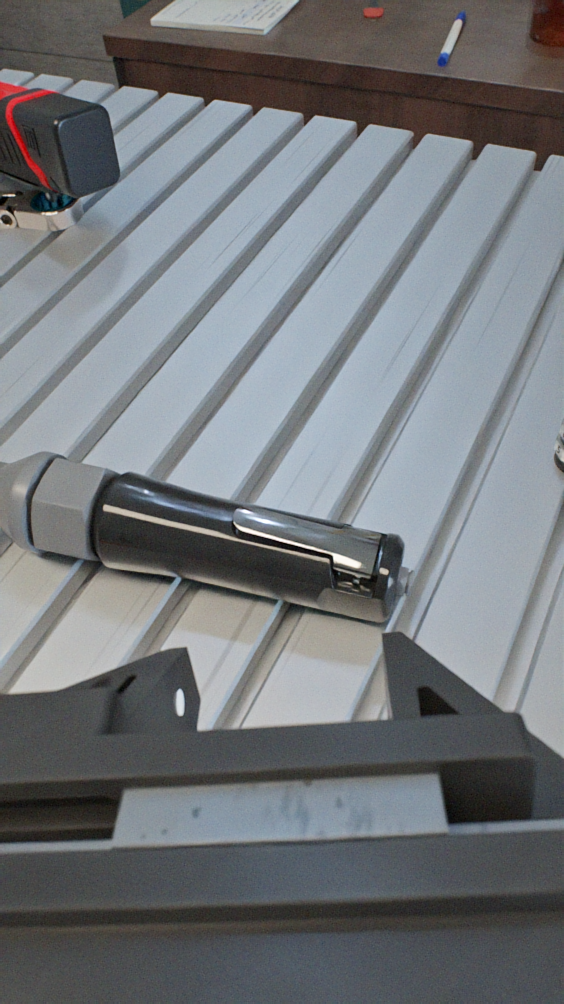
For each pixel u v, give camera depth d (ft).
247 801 0.295
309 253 1.346
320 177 1.562
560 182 1.431
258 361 1.178
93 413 1.135
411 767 0.293
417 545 0.943
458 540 0.944
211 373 1.169
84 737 0.324
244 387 1.144
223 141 1.670
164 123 1.707
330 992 0.234
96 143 1.313
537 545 0.929
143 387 1.220
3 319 1.297
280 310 1.275
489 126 2.379
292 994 0.235
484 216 1.378
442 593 0.898
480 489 0.991
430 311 1.221
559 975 0.229
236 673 0.855
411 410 1.142
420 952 0.241
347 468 1.029
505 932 0.243
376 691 0.870
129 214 1.476
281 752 0.303
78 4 5.717
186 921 0.258
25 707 0.344
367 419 1.083
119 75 2.870
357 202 1.442
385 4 2.709
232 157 1.584
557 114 2.245
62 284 1.353
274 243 1.374
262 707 0.828
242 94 2.687
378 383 1.127
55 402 1.157
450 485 0.998
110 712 0.339
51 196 1.421
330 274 1.303
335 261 1.326
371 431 1.068
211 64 2.637
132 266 1.364
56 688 0.860
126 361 1.203
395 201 1.431
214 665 0.863
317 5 2.752
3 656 0.891
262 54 2.525
